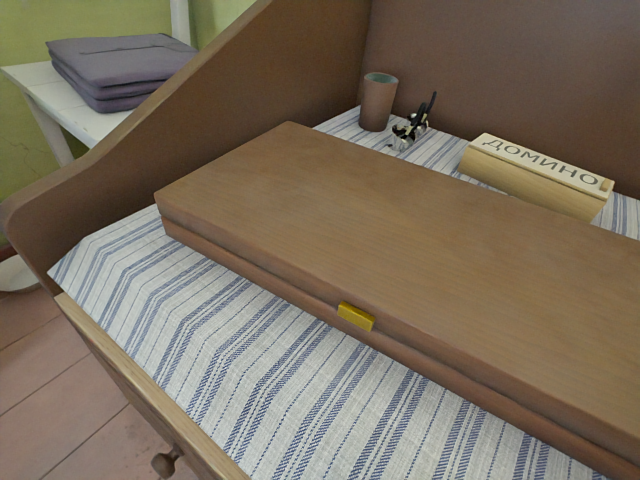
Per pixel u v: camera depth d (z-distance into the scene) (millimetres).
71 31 784
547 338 243
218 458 293
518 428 246
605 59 493
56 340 729
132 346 306
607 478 229
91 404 643
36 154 838
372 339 276
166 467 384
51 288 390
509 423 248
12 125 775
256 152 404
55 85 631
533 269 296
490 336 240
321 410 244
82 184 365
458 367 241
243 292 316
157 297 303
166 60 620
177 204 317
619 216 476
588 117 539
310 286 278
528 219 353
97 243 345
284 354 274
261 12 451
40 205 341
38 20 730
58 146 783
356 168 398
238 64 459
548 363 228
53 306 790
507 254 308
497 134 630
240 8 887
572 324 255
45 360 695
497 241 320
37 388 655
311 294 288
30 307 783
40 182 346
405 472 220
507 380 224
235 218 309
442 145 595
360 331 278
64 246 380
